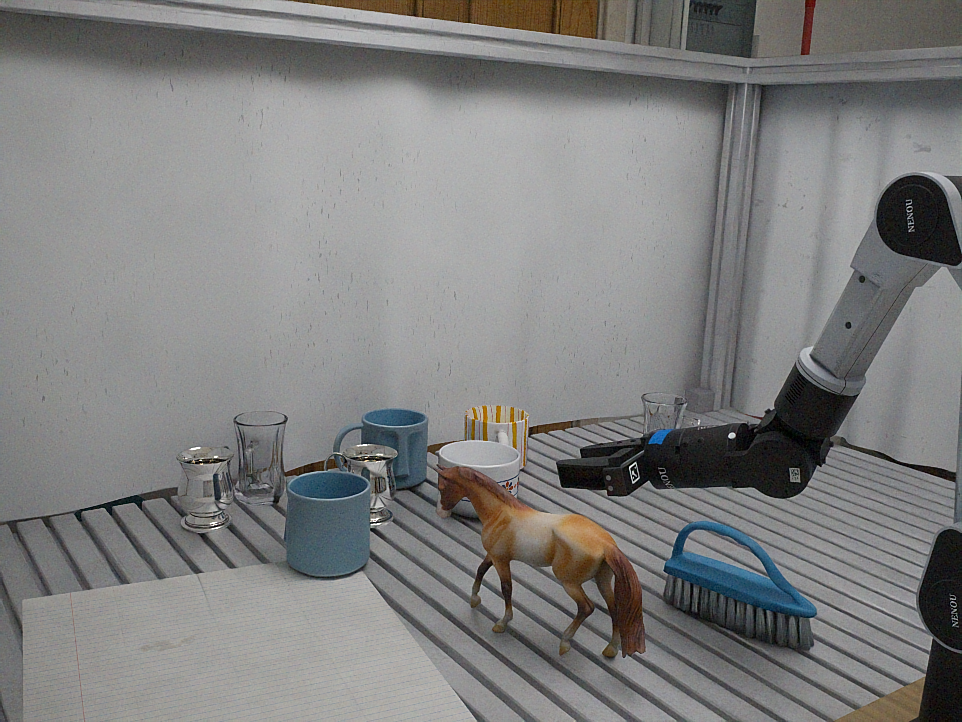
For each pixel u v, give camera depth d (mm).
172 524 1119
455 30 1252
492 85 1371
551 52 1346
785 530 1178
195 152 1160
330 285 1306
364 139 1275
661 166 1575
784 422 833
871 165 1483
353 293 1321
